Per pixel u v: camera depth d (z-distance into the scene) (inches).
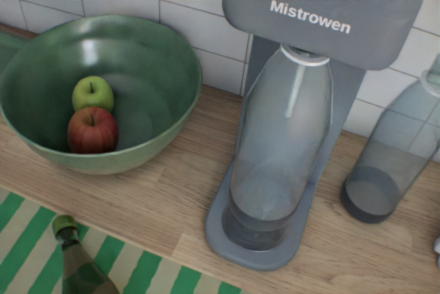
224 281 21.31
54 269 20.93
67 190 23.92
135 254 21.84
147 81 27.63
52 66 25.85
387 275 21.95
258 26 11.34
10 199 23.18
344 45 10.76
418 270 22.20
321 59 13.23
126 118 26.97
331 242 23.03
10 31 32.45
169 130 20.66
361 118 26.87
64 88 26.71
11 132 26.19
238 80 28.47
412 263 22.45
